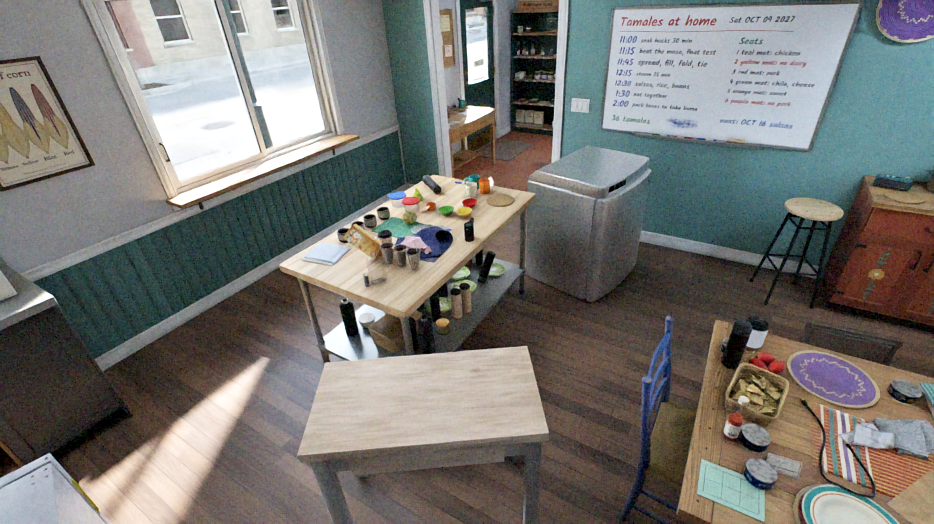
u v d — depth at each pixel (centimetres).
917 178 292.6
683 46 325.1
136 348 317.3
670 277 362.6
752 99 318.3
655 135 356.9
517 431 158.8
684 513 133.1
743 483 138.3
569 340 304.9
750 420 156.6
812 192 326.9
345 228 264.8
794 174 327.5
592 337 306.3
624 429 242.5
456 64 574.0
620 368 280.6
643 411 162.6
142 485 228.3
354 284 225.1
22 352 215.8
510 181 557.2
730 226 368.1
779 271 313.8
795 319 311.7
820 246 340.6
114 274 294.9
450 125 515.1
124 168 286.8
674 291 346.3
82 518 146.6
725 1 301.5
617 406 255.8
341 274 233.8
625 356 289.3
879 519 125.7
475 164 617.0
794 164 324.5
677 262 381.1
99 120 269.9
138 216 300.1
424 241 258.2
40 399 226.4
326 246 257.2
